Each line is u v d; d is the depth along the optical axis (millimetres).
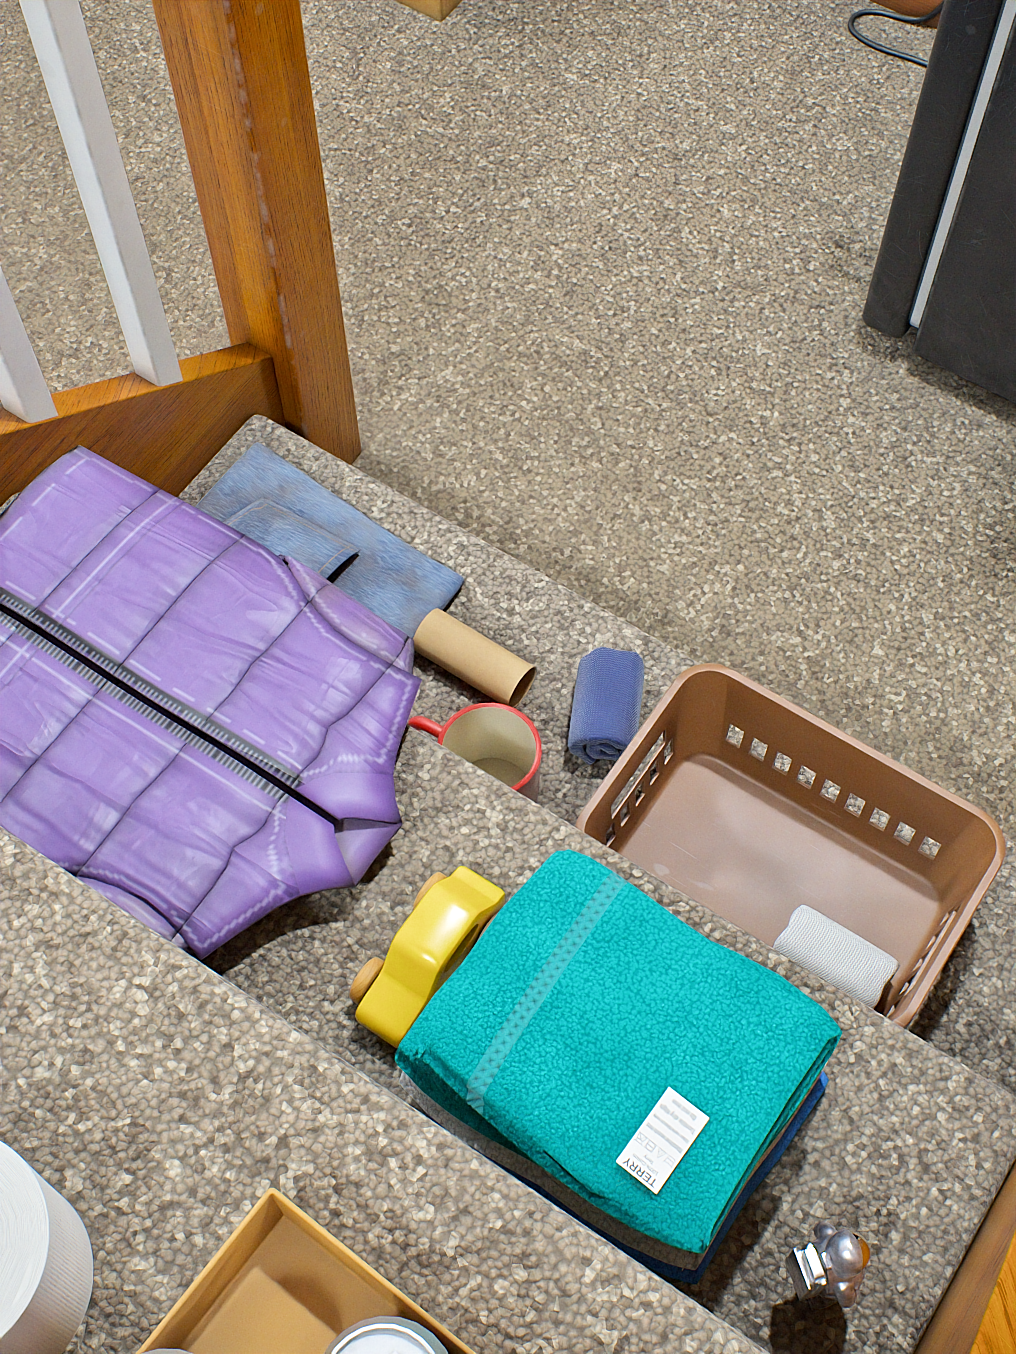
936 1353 987
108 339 1931
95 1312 908
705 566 1786
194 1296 868
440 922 1142
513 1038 1020
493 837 1237
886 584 1773
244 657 1253
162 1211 932
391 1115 954
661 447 1856
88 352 1923
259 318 1594
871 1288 1091
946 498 1822
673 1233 979
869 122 2074
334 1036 1170
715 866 1424
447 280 1967
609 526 1810
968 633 1746
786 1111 1016
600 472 1842
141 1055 971
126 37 2152
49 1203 849
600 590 1773
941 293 1773
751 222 2003
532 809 1247
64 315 1948
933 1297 1090
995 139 1588
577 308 1946
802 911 1351
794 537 1801
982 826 1320
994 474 1836
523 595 1552
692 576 1780
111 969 995
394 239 1996
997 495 1823
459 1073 1016
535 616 1541
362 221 2009
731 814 1446
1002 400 1881
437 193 2028
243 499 1577
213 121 1392
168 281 1970
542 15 2164
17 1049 974
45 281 1971
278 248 1499
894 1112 1143
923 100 1603
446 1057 1019
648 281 1963
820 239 1990
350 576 1542
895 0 2148
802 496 1825
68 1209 900
